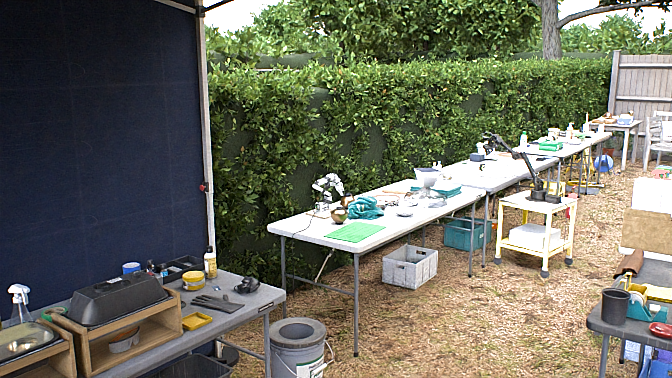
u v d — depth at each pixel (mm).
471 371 3399
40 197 2540
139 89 2855
